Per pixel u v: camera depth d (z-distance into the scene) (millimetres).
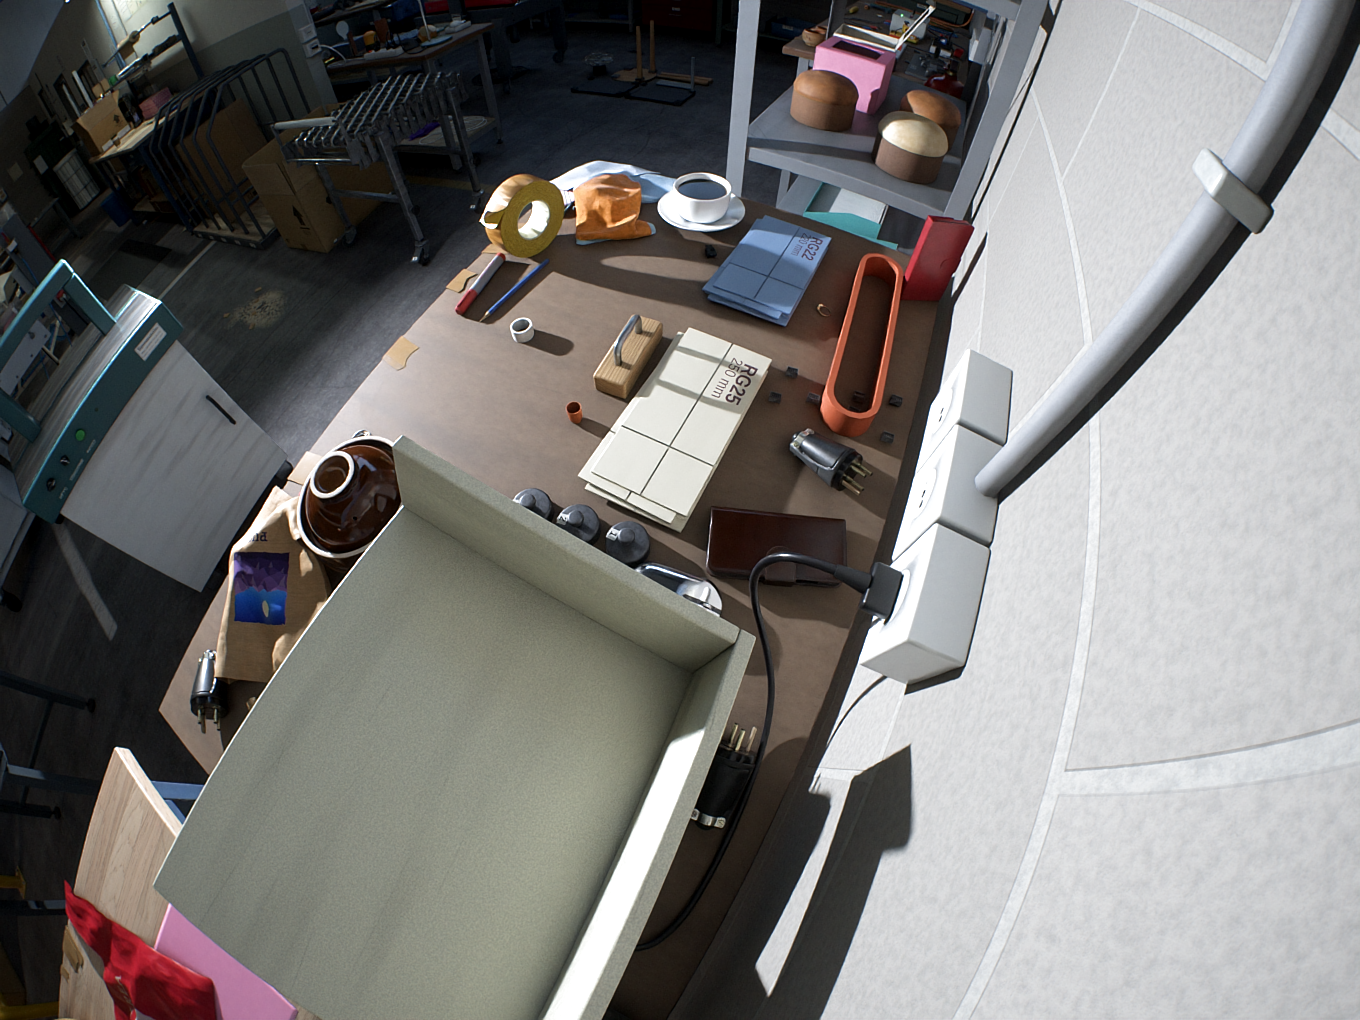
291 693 270
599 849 288
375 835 248
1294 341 79
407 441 307
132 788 376
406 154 2582
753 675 509
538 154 2451
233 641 485
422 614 328
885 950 188
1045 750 165
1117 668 142
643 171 890
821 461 573
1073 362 260
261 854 214
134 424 906
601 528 577
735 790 431
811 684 504
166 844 355
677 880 425
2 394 552
